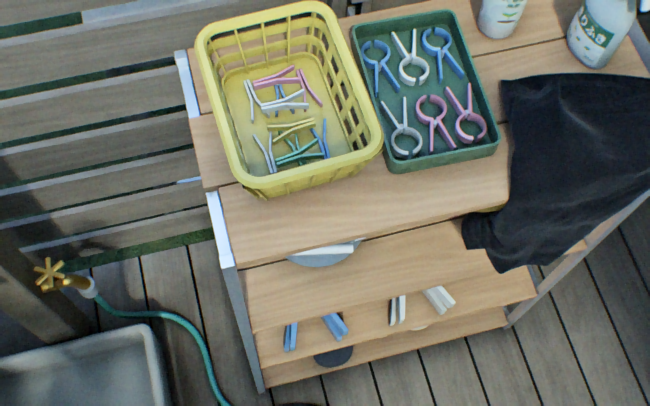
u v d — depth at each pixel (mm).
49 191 1354
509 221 931
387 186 899
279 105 913
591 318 1745
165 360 1678
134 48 1049
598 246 1822
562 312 1749
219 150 913
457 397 1660
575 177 902
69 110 1143
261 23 901
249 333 1146
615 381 1684
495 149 906
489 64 977
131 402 1599
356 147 920
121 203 1472
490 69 974
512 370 1689
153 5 1169
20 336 1692
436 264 1199
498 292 1474
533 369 1691
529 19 1010
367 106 841
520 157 892
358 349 1645
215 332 1707
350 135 903
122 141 1264
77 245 1597
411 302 1461
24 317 1380
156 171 1392
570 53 988
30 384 1610
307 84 939
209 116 933
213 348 1692
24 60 1011
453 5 1017
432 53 968
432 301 1442
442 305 1423
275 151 910
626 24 892
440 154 882
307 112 934
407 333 1664
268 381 1611
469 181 904
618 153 921
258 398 1648
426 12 970
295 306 1164
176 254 1785
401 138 922
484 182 904
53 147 1225
